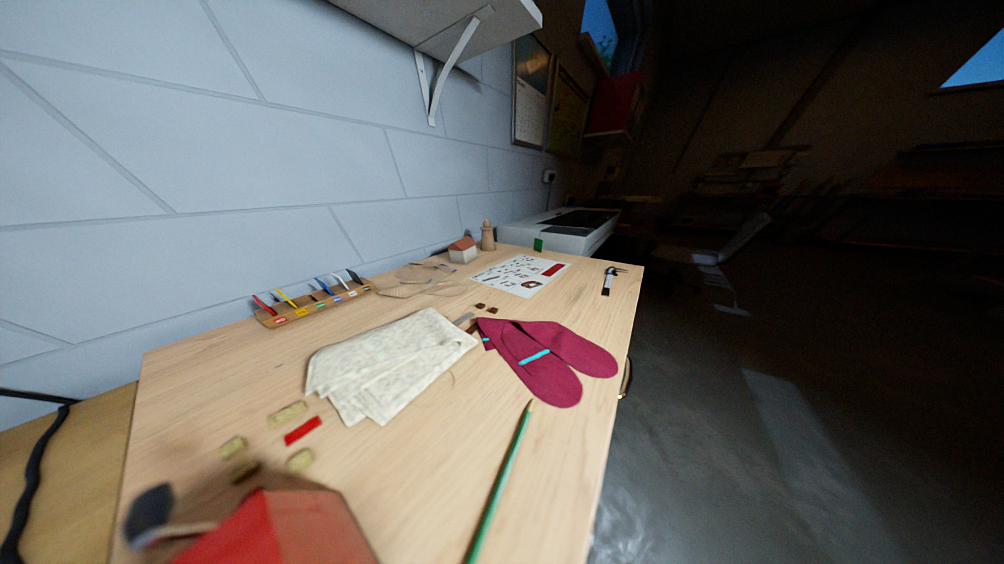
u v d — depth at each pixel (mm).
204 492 183
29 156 244
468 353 327
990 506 620
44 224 264
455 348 314
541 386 270
